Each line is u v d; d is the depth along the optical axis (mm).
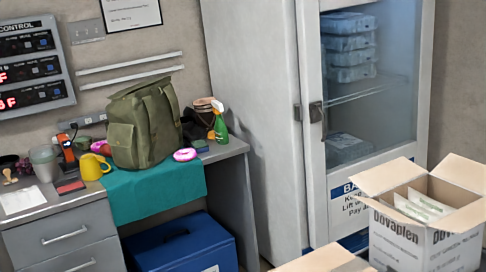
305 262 1253
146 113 2074
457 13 2350
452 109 2539
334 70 2522
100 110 2497
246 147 2308
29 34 2136
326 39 2508
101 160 2111
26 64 2166
